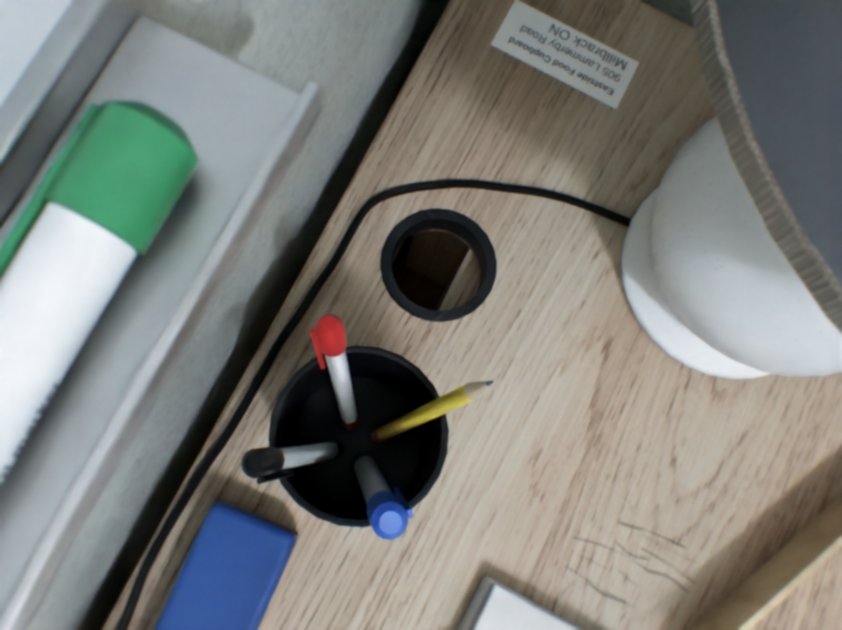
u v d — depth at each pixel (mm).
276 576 404
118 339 149
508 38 502
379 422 448
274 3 282
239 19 259
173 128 140
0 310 131
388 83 557
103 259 136
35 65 145
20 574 140
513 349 466
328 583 433
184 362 400
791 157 178
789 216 182
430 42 498
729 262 360
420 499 349
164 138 138
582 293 476
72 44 147
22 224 140
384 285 467
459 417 456
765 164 184
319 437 444
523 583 441
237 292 434
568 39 506
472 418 456
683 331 456
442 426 356
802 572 412
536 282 475
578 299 475
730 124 190
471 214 479
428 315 464
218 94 159
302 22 320
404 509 313
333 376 362
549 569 444
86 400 146
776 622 448
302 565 434
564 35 506
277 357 454
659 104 503
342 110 462
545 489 452
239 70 161
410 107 489
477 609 425
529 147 490
